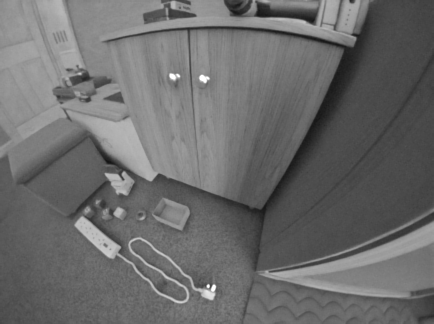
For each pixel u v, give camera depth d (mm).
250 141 377
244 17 191
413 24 70
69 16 643
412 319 229
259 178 463
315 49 194
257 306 406
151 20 342
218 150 445
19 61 721
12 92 758
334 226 180
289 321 357
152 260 512
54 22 1410
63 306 297
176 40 262
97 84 838
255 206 594
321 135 310
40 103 1084
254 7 190
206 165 521
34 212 549
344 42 160
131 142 596
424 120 75
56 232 509
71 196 556
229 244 588
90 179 648
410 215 75
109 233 568
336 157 226
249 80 274
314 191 276
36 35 768
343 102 233
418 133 81
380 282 261
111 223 605
